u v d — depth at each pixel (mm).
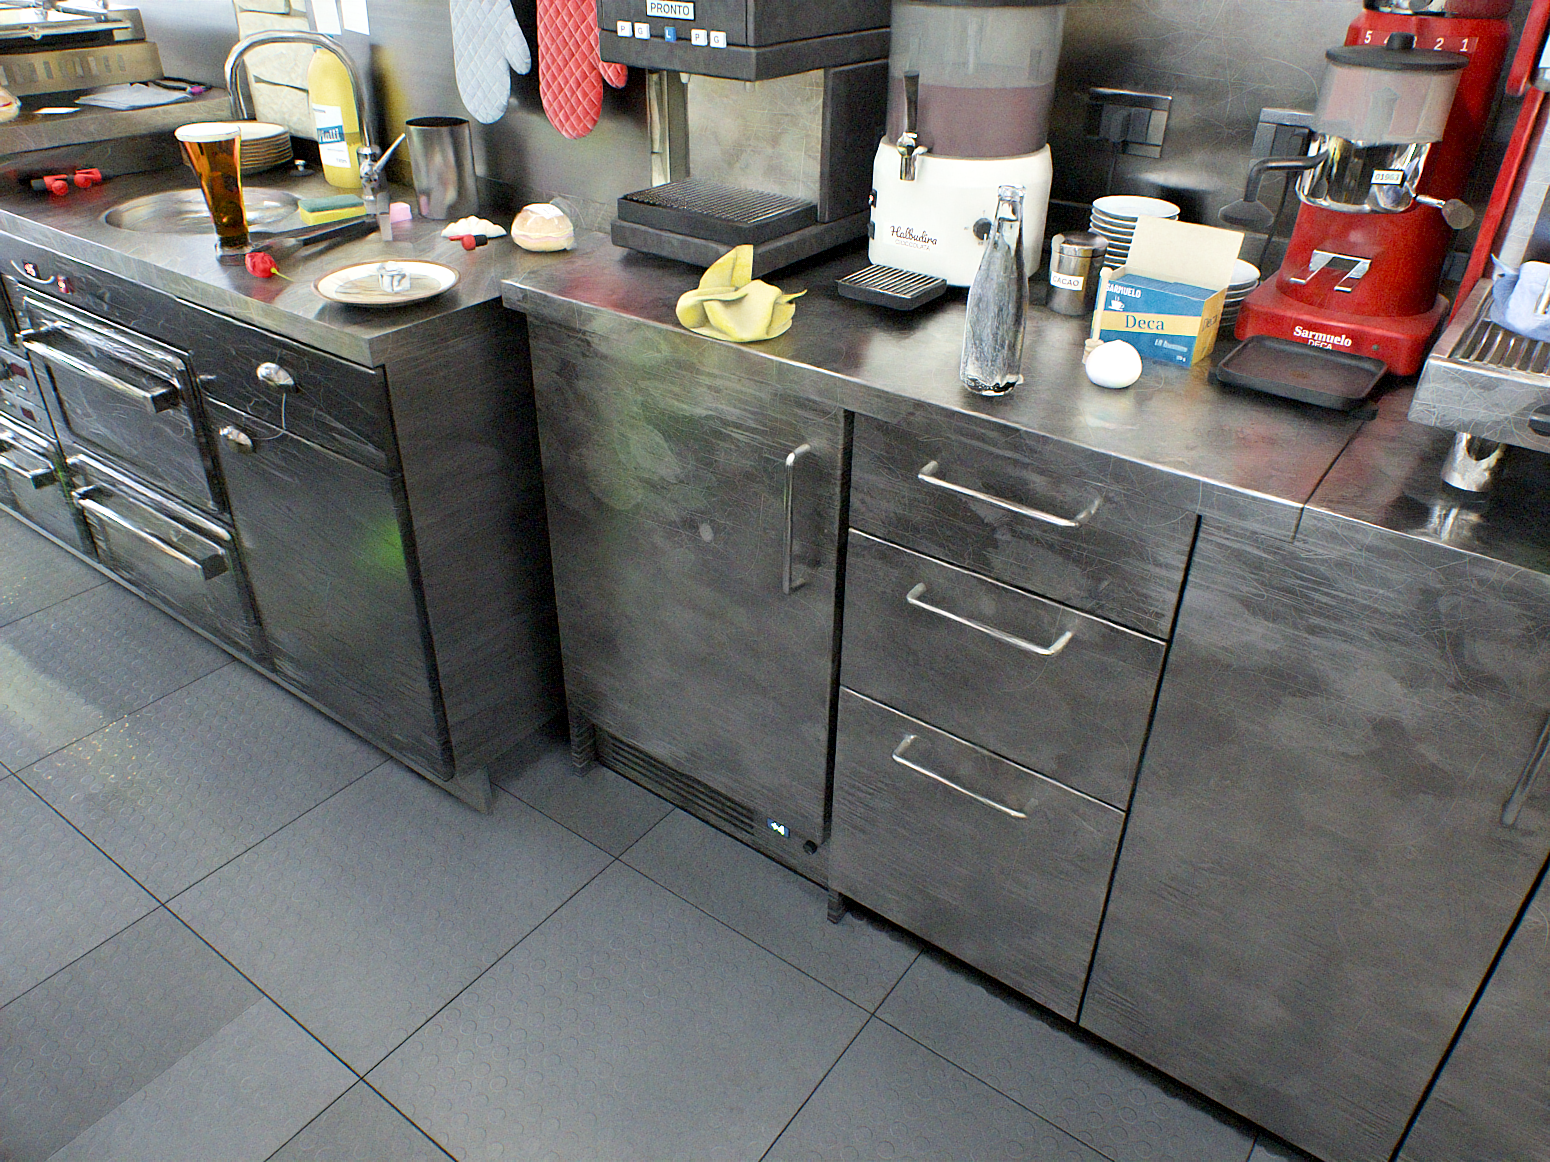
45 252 1897
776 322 1357
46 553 2658
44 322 1992
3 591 2516
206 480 1864
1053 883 1408
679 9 1387
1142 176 1618
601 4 1457
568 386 1563
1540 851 1027
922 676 1394
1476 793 1040
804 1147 1446
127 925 1731
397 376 1491
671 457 1499
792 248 1547
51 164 2066
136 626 2410
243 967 1668
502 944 1711
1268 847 1198
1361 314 1266
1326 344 1265
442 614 1698
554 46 1677
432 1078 1520
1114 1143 1457
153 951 1690
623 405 1512
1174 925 1320
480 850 1875
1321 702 1094
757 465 1411
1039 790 1357
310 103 2203
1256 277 1351
